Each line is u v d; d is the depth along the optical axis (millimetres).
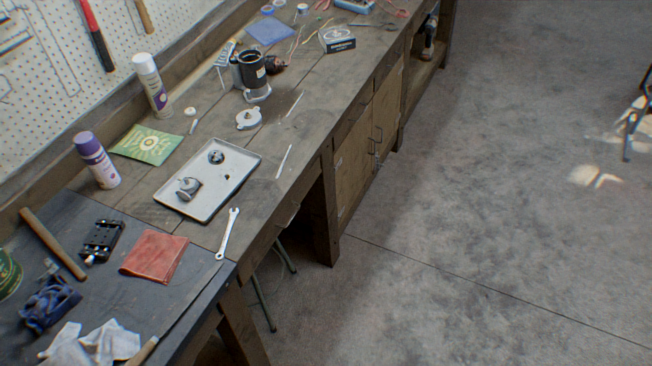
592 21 3587
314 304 2188
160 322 1201
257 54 1709
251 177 1512
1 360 1156
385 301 2177
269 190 1471
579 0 3796
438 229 2422
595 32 3489
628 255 2258
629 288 2148
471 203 2519
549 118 2914
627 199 2475
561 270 2227
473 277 2230
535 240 2344
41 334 1199
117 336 1164
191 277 1282
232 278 1304
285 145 1600
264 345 2073
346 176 2062
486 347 2010
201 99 1792
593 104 2974
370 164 2351
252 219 1401
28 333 1203
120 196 1492
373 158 2366
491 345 2014
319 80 1826
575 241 2327
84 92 1514
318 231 2113
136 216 1434
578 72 3193
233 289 1408
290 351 2049
